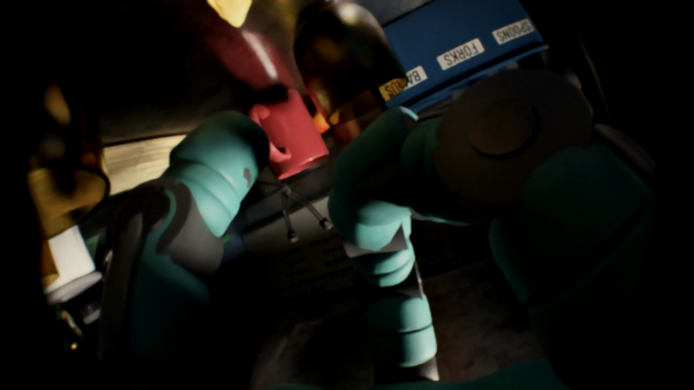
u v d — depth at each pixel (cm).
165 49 9.3
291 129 23.4
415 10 17.7
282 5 11.4
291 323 59.0
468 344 30.0
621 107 23.2
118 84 8.7
